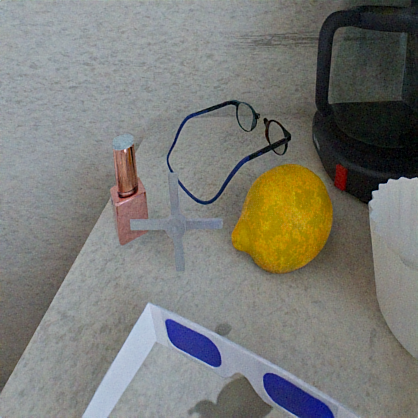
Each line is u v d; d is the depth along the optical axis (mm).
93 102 532
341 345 212
